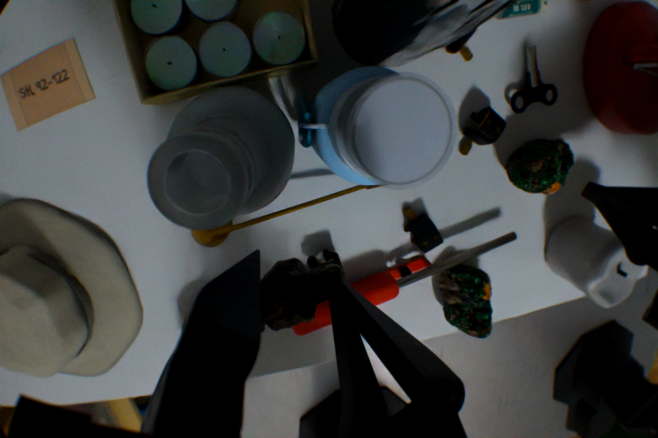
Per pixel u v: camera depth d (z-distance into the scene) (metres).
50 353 0.234
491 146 0.303
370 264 0.320
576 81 0.297
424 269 0.307
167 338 0.311
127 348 0.303
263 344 0.329
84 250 0.263
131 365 0.314
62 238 0.258
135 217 0.273
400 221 0.312
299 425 0.553
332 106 0.198
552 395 0.642
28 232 0.249
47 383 0.306
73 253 0.260
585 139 0.317
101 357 0.294
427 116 0.156
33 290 0.222
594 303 0.581
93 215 0.267
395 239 0.317
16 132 0.236
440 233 0.322
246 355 0.081
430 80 0.277
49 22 0.217
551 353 0.600
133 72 0.212
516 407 0.632
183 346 0.075
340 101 0.185
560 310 0.569
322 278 0.157
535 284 0.361
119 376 0.316
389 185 0.299
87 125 0.246
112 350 0.296
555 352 0.601
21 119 0.233
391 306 0.339
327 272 0.157
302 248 0.305
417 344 0.129
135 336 0.303
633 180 0.343
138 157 0.259
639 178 0.344
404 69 0.271
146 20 0.216
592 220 0.349
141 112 0.250
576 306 0.574
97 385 0.315
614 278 0.292
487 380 0.591
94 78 0.236
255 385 0.513
